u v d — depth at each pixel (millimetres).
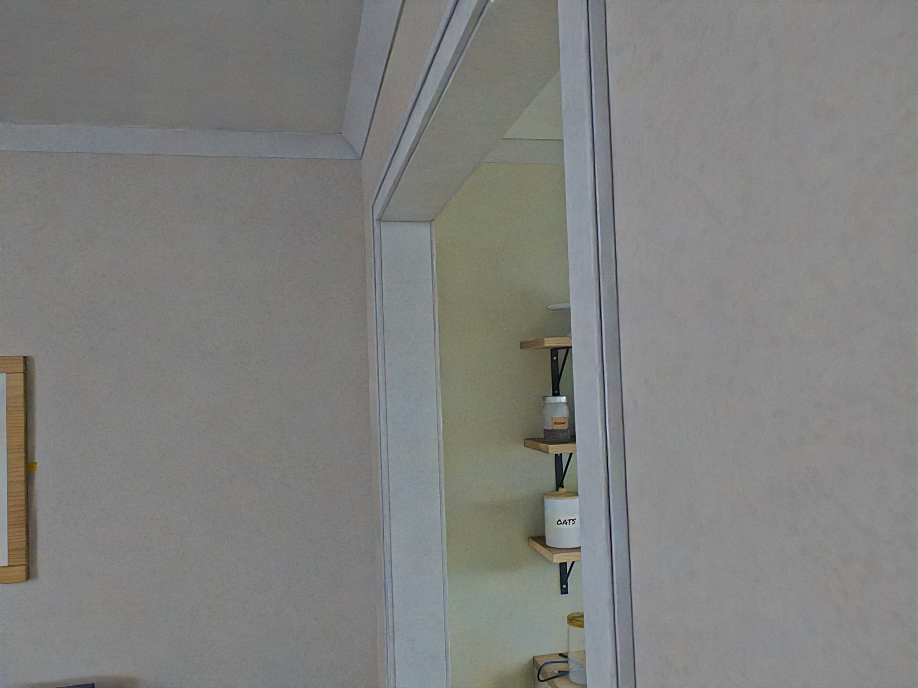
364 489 2240
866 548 274
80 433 2088
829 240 288
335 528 2218
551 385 2374
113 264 2125
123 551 2097
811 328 300
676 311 406
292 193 2235
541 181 2397
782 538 322
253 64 1713
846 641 286
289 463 2199
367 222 2160
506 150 2348
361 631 2220
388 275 1820
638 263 449
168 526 2124
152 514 2117
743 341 346
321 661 2193
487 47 870
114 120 2043
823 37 289
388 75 1590
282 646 2173
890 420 261
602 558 473
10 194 2079
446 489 2291
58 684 2050
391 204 1646
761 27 326
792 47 307
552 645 2337
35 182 2093
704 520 384
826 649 297
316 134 2198
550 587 2344
